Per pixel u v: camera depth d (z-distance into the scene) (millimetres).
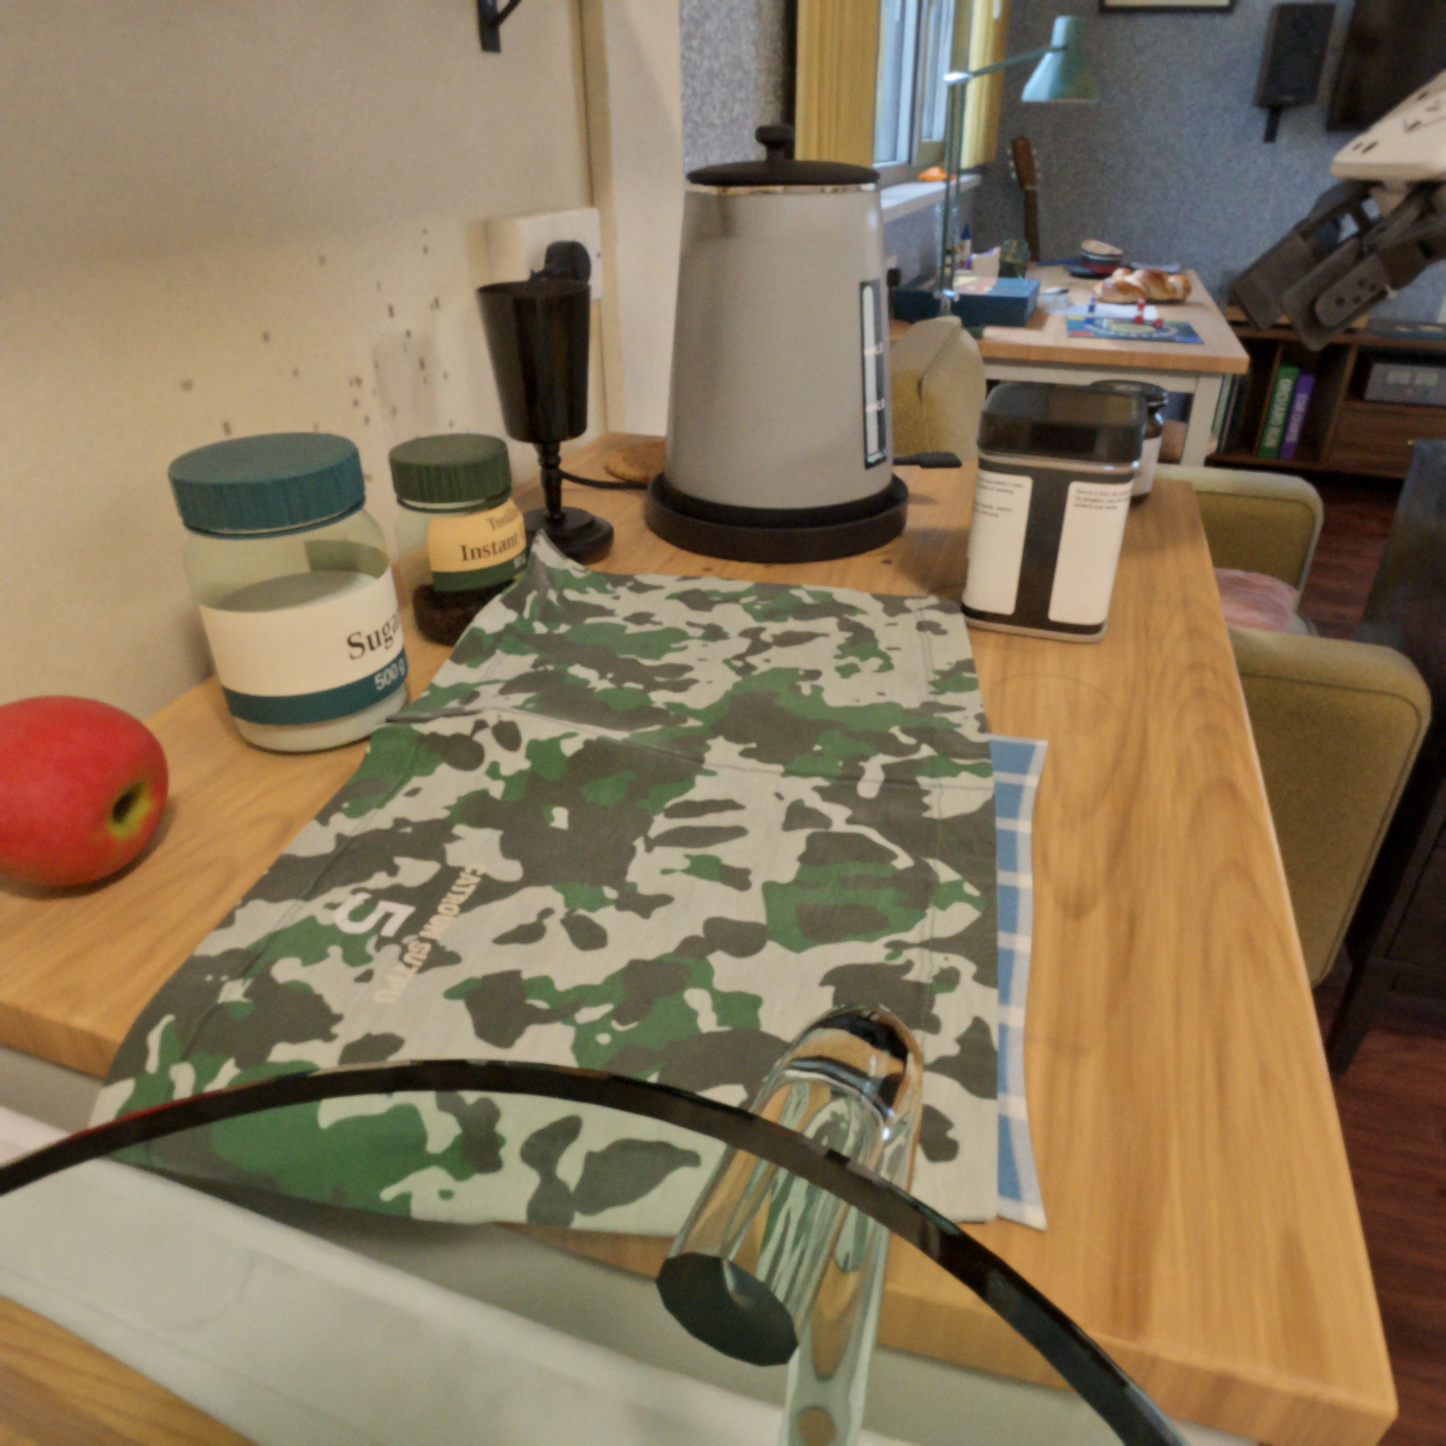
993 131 3256
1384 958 1212
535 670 499
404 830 385
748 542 629
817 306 581
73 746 334
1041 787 420
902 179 2615
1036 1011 314
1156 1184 261
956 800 401
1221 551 1665
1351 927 1281
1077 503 501
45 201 409
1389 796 1108
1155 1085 289
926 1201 250
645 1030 300
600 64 807
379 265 616
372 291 614
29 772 326
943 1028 299
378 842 379
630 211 890
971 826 386
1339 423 3234
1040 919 350
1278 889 363
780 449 612
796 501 627
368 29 572
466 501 497
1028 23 3348
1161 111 3355
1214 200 3431
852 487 636
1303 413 3288
